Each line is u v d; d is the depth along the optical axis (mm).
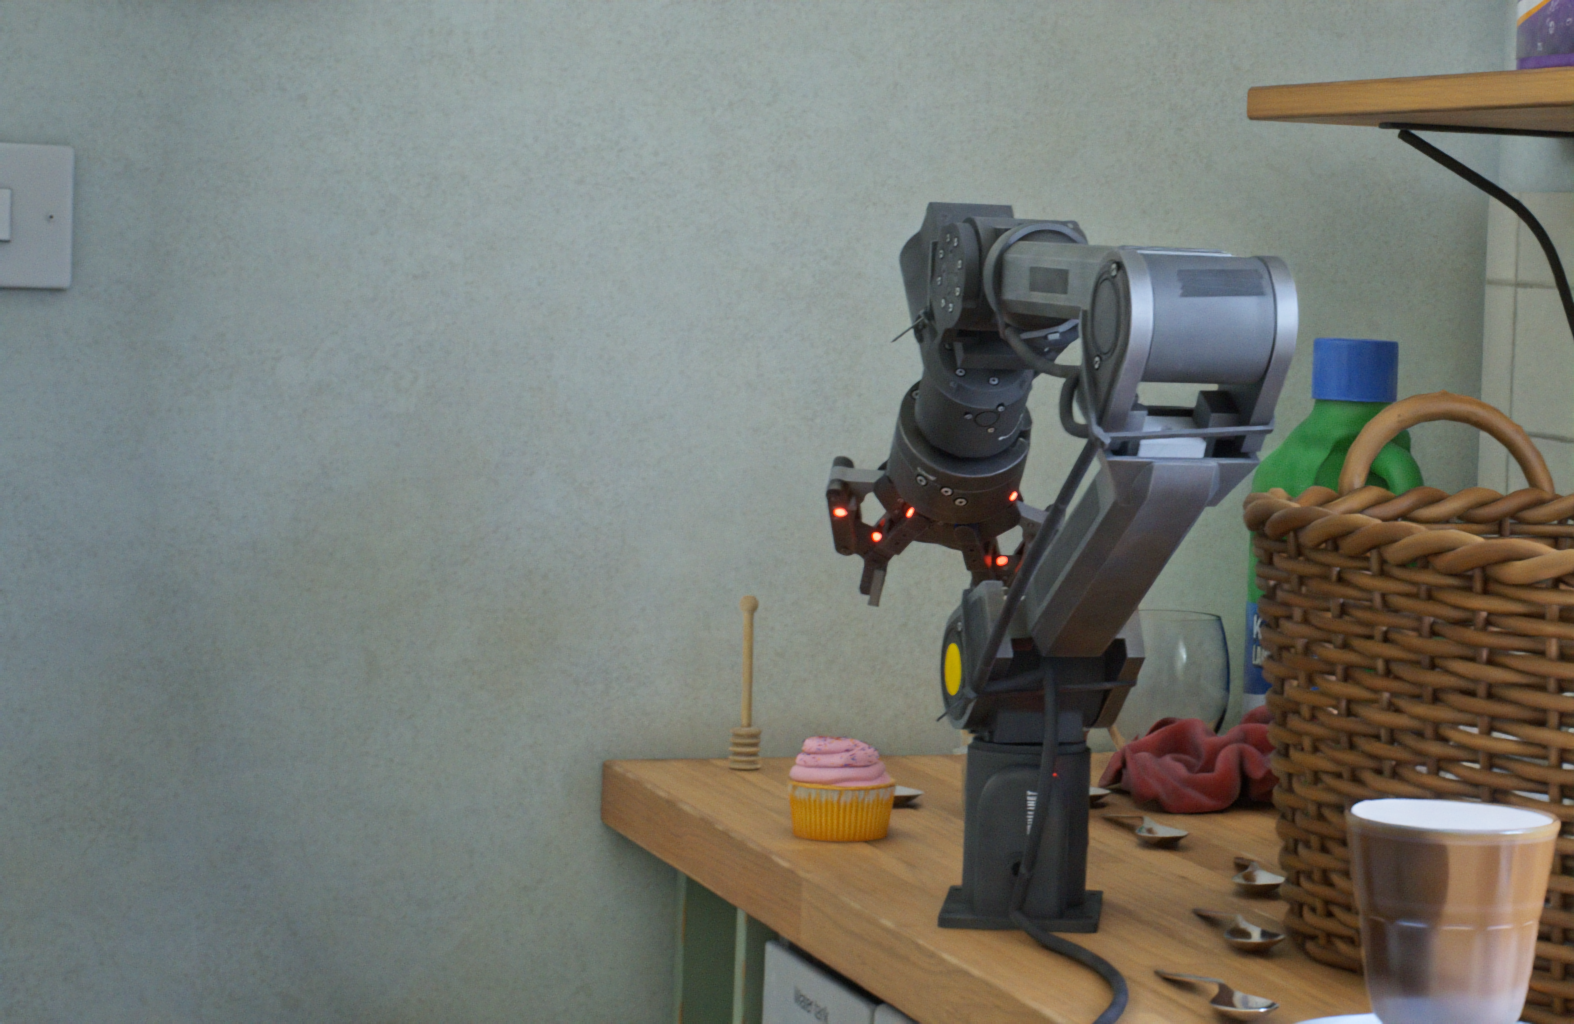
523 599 2518
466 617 2504
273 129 2445
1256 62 2701
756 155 2565
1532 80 2222
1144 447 1830
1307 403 2726
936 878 2120
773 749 2586
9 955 2404
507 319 2506
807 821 2235
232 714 2450
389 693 2487
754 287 2569
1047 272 1940
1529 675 1713
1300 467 2586
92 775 2419
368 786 2484
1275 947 1945
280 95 2446
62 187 2389
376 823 2487
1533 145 2729
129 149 2412
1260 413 1824
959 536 2198
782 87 2570
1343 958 1885
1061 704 2002
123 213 2412
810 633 2593
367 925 2488
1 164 2375
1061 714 2005
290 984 2471
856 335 2597
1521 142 2746
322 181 2458
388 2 2469
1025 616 1967
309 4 2450
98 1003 2426
